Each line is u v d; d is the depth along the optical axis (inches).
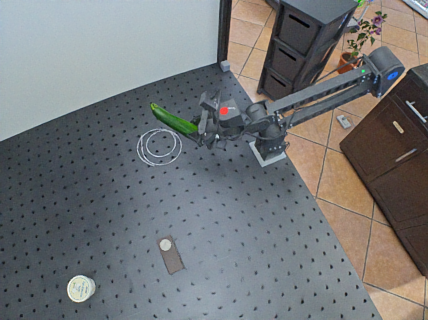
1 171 35.82
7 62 27.86
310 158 66.52
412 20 99.12
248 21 95.37
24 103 34.50
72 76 34.58
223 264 29.66
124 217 32.44
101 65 35.28
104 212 32.76
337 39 55.73
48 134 38.75
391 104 44.15
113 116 39.94
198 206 33.01
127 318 26.90
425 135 39.47
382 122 48.04
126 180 34.82
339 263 29.18
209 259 29.96
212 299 27.86
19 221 32.15
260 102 26.28
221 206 32.96
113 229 31.72
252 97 76.29
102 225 31.96
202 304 27.62
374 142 52.20
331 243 30.35
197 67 44.44
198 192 33.88
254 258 29.89
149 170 35.45
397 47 89.53
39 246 30.61
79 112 40.60
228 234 31.30
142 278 29.00
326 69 82.45
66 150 37.25
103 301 28.12
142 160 36.19
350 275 28.45
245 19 96.04
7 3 22.45
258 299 27.72
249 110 26.57
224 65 42.83
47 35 27.42
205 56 42.68
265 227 31.59
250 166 35.48
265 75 71.23
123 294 28.13
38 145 37.83
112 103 41.21
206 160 36.01
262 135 30.40
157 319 26.88
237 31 92.05
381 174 53.06
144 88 42.74
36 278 28.75
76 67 33.54
